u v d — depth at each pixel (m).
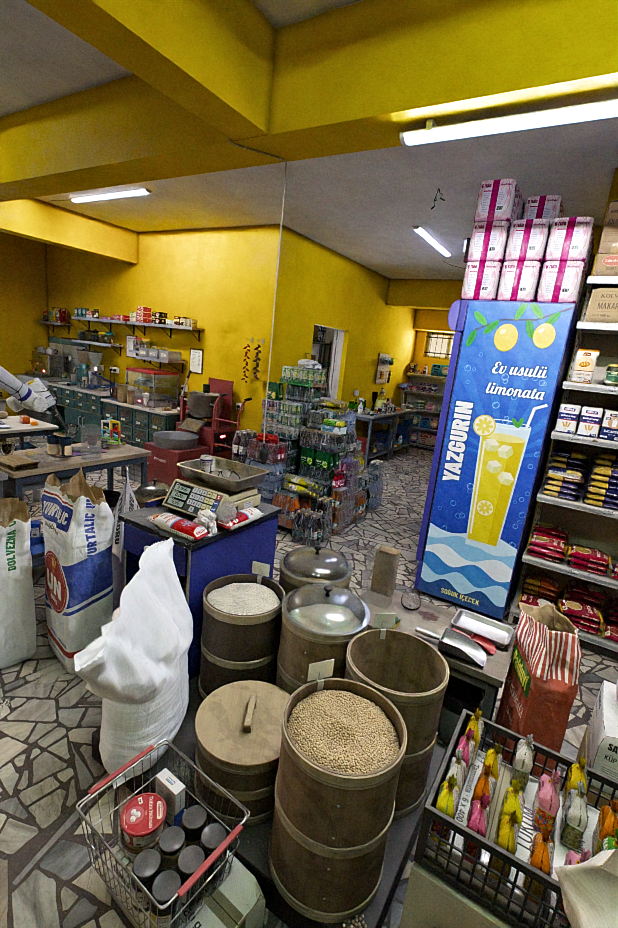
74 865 1.473
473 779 1.316
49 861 1.477
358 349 7.170
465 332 2.983
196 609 2.141
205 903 1.268
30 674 2.255
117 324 6.587
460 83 1.596
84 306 6.922
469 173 3.160
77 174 2.809
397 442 8.502
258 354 5.269
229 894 1.295
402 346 8.721
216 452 5.362
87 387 6.573
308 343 5.918
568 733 2.241
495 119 1.637
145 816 1.356
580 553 2.862
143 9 1.439
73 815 1.624
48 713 2.039
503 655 1.941
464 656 1.855
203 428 5.295
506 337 2.860
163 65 1.587
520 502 2.965
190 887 1.122
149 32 1.471
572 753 2.124
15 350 7.148
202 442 5.332
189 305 5.804
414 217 4.245
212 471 2.411
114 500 3.549
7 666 2.285
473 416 3.037
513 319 2.824
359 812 1.203
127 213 5.187
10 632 2.246
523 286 2.762
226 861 1.377
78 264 6.845
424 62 1.646
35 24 2.066
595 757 1.652
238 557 2.341
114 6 1.365
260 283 5.189
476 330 2.946
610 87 1.447
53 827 1.579
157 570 1.753
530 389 2.834
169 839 1.294
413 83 1.676
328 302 6.120
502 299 2.836
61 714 2.041
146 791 1.673
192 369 5.930
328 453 4.271
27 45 2.230
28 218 4.943
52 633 2.359
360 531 4.557
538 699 1.675
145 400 5.670
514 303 2.808
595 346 3.010
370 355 7.592
